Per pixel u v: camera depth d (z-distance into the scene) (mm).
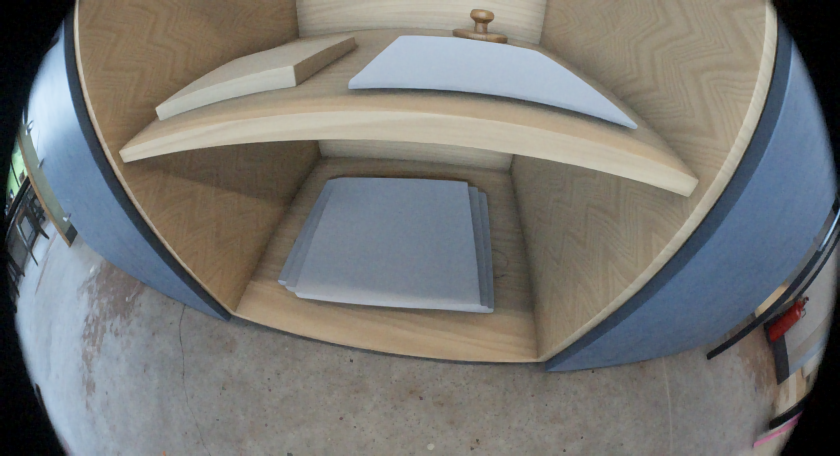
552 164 416
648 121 169
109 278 501
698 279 151
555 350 343
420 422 409
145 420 264
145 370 356
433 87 137
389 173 690
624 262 211
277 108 135
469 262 441
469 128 127
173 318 479
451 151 697
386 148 710
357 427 395
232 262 404
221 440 318
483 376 470
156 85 170
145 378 341
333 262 431
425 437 389
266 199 501
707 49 70
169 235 250
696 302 184
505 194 650
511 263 510
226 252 386
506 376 468
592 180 284
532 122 125
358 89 150
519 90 139
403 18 441
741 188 79
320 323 415
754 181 66
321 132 136
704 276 147
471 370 479
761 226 86
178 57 187
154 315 468
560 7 309
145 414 275
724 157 85
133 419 244
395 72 151
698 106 102
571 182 344
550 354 359
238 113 137
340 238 466
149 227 225
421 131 131
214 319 503
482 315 437
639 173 126
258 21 317
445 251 454
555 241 388
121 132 138
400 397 440
